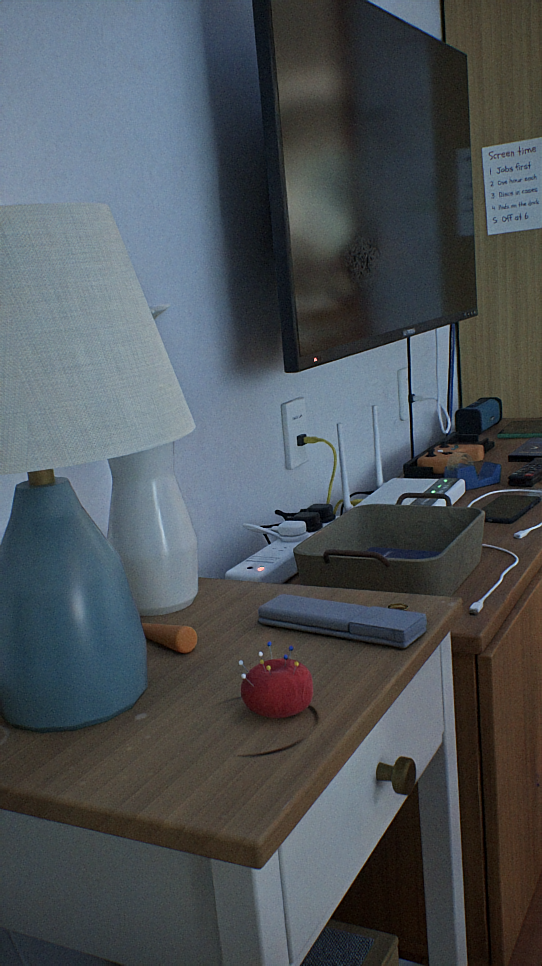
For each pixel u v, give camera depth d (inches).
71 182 44.16
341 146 58.36
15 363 26.52
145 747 29.63
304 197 53.94
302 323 54.11
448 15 91.08
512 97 90.28
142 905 27.69
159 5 50.08
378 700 31.52
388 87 65.18
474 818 45.56
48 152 42.71
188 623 39.89
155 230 50.26
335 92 57.37
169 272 51.53
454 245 79.61
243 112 58.26
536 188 91.23
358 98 60.55
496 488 68.82
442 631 37.59
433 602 39.71
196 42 53.35
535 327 94.48
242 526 56.54
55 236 27.27
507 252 93.95
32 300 26.76
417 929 48.65
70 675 30.53
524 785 49.98
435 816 41.16
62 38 43.35
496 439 86.44
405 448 85.89
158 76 50.16
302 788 26.54
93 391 27.31
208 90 54.60
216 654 36.37
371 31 62.21
